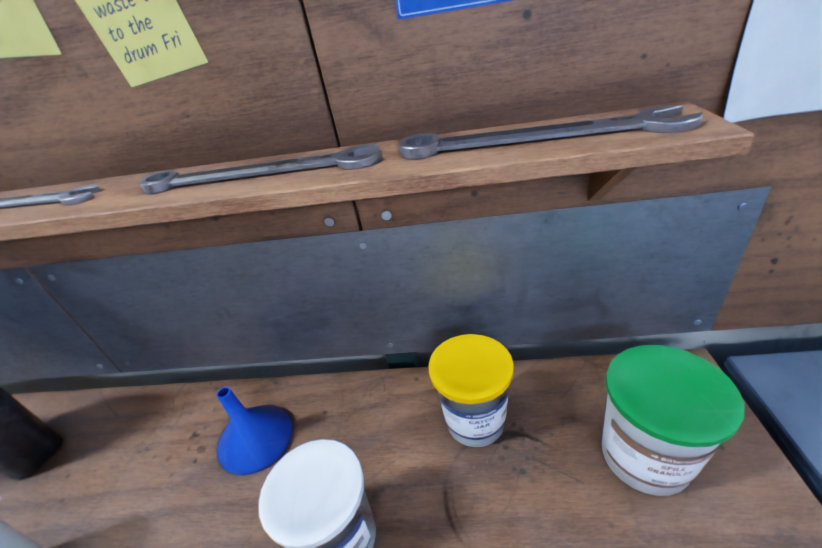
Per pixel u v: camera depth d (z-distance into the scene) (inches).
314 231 16.59
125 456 19.72
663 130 11.16
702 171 14.48
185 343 21.04
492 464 16.84
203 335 20.62
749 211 15.35
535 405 18.78
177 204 12.14
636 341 22.97
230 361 21.81
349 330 20.04
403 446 18.06
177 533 16.40
